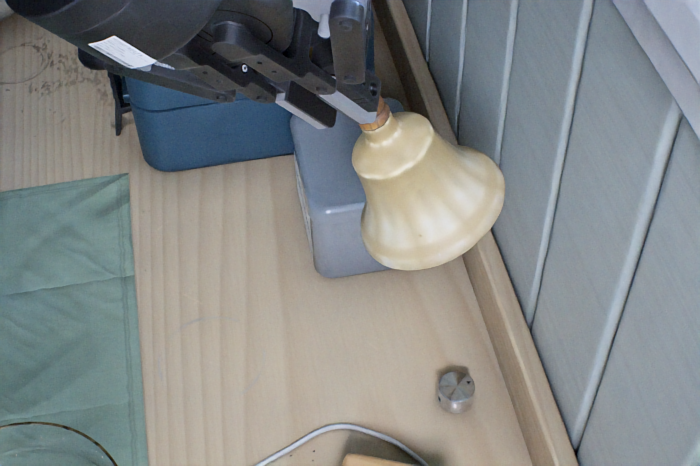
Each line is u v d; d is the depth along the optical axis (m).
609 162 0.463
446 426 0.654
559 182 0.550
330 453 0.642
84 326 0.714
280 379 0.682
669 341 0.424
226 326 0.713
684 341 0.408
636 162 0.431
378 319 0.714
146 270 0.750
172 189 0.807
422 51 0.848
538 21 0.531
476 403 0.665
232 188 0.806
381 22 0.935
